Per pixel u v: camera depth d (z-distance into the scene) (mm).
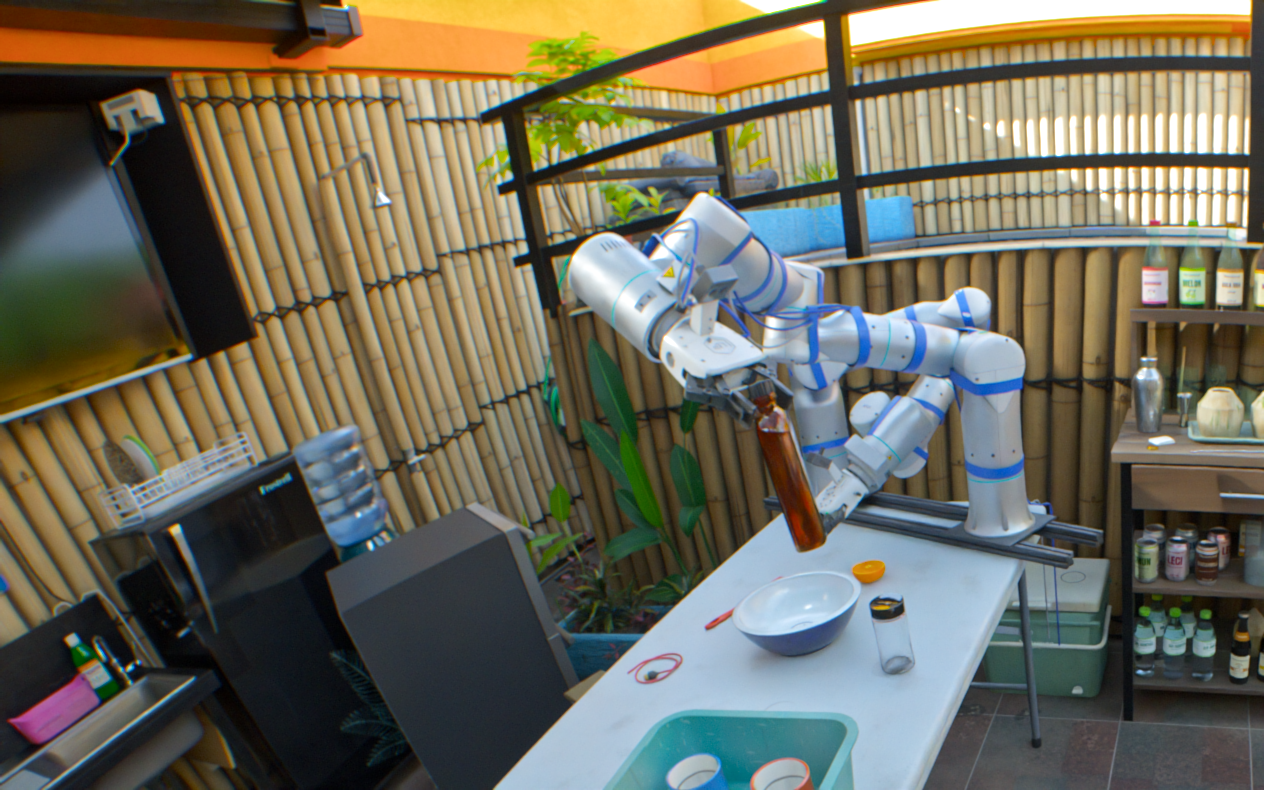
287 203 1673
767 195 1931
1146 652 2244
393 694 1624
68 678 1221
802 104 1760
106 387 1167
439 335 2545
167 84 1044
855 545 1707
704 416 2390
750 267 965
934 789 2137
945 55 3863
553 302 2154
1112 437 2329
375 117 1893
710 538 2697
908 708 1179
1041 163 1843
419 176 2204
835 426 1749
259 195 1554
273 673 1618
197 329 1441
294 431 1943
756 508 2585
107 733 1268
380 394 2305
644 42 3288
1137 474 1873
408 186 2160
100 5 826
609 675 1291
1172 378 2191
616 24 3026
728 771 1024
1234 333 2077
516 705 1967
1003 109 4066
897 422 1527
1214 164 1798
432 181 2264
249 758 1538
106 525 1310
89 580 1276
